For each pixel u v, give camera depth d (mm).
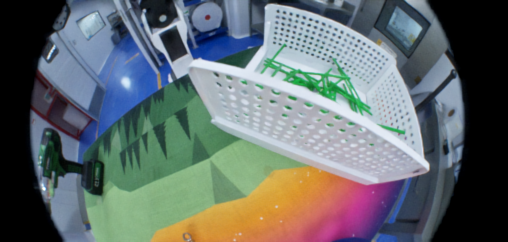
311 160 214
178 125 294
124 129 295
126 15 645
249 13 1400
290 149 218
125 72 1700
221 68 116
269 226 194
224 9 1556
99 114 1255
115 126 302
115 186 215
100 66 2138
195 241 178
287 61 370
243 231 192
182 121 299
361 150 130
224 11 1597
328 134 138
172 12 336
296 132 170
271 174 241
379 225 145
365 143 113
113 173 231
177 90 346
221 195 225
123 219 175
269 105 145
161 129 291
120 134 287
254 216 205
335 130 125
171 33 401
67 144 719
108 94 1481
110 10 2204
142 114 315
